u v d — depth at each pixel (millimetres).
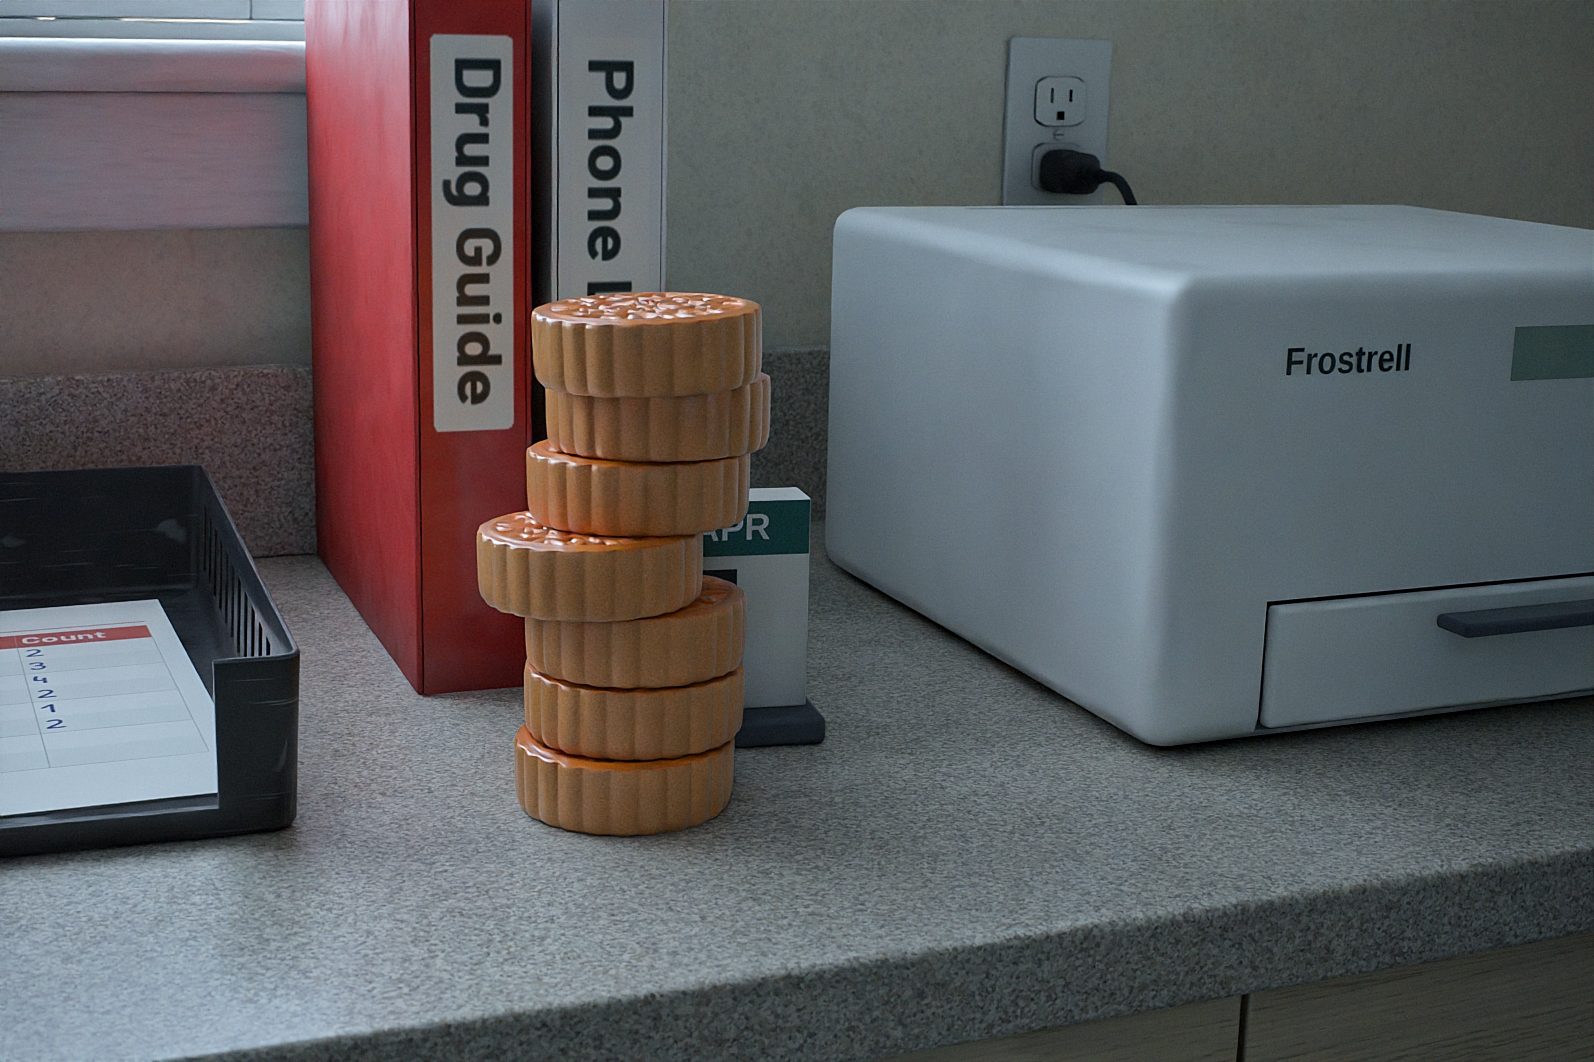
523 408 893
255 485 1119
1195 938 701
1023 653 927
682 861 729
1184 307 802
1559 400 877
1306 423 831
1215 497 823
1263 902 709
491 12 852
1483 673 888
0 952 642
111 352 1114
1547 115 1432
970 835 760
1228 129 1340
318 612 1027
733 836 753
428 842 740
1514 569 888
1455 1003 785
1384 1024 774
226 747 728
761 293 1245
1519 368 865
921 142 1263
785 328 1255
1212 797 804
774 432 1224
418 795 785
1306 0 1341
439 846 737
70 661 920
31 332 1097
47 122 1063
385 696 901
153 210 1091
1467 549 876
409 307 870
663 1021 632
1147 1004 699
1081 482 871
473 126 859
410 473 888
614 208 889
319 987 626
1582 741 879
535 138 895
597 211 887
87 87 1052
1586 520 897
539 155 891
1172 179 1332
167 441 1097
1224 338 809
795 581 850
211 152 1096
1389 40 1371
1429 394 851
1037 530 908
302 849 731
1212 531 826
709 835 754
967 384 960
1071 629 887
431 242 864
